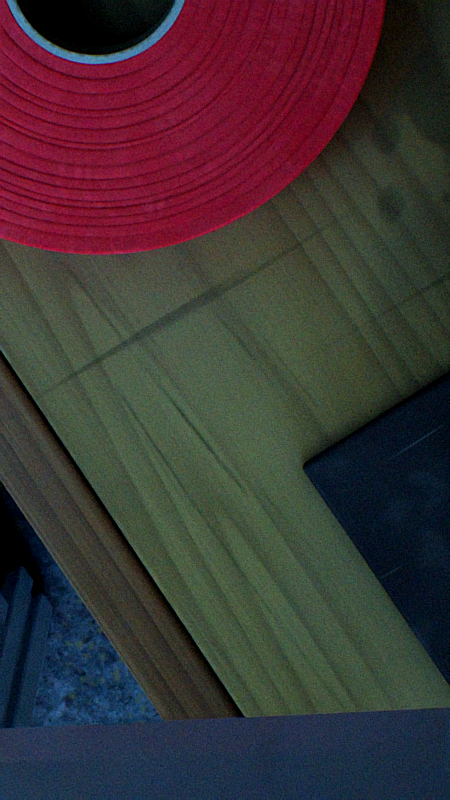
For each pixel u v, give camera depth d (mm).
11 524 1474
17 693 1288
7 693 1263
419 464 504
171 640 528
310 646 525
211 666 530
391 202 489
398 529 510
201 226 468
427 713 71
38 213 471
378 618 521
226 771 66
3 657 1297
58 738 71
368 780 65
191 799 64
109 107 462
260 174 464
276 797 64
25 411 513
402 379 502
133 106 462
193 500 516
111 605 527
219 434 510
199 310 502
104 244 472
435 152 485
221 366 505
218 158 463
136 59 458
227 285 499
